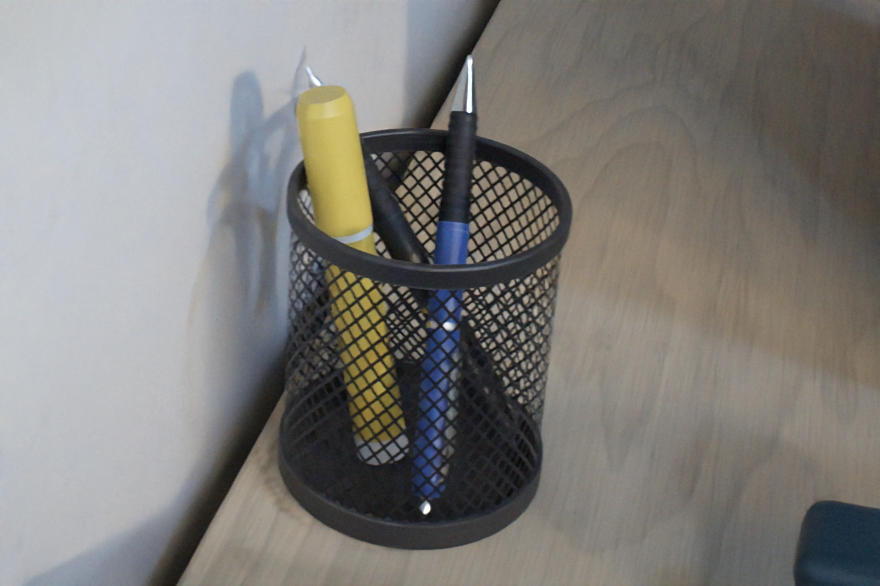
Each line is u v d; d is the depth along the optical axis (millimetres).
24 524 382
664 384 545
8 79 335
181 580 453
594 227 638
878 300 597
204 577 454
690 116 731
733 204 659
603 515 484
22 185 350
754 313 586
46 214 365
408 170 503
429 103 792
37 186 357
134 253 424
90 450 416
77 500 413
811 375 553
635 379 547
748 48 802
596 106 737
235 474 556
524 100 739
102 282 405
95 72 379
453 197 481
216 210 487
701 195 664
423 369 440
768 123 727
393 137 496
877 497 496
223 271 504
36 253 363
